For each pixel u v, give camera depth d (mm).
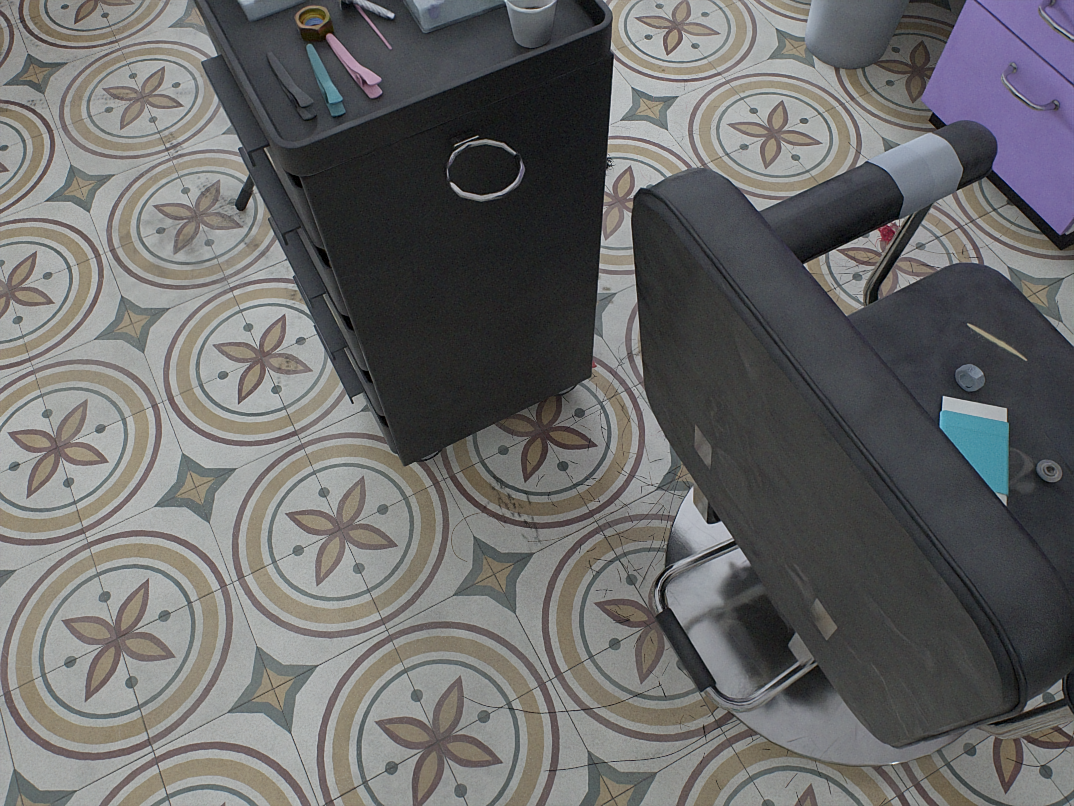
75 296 1843
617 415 1693
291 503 1622
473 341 1331
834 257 1855
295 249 1274
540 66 952
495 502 1616
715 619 1490
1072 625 529
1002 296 1208
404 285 1144
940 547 536
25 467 1665
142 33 2207
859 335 607
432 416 1452
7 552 1588
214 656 1497
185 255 1887
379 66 975
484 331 1324
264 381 1742
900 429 571
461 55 981
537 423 1689
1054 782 1384
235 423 1700
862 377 589
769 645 1462
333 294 1132
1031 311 1200
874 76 2094
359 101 951
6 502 1633
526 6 984
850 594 720
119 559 1578
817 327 608
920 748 1398
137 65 2155
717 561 1534
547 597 1534
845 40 2035
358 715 1449
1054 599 526
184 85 2121
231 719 1449
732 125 2031
